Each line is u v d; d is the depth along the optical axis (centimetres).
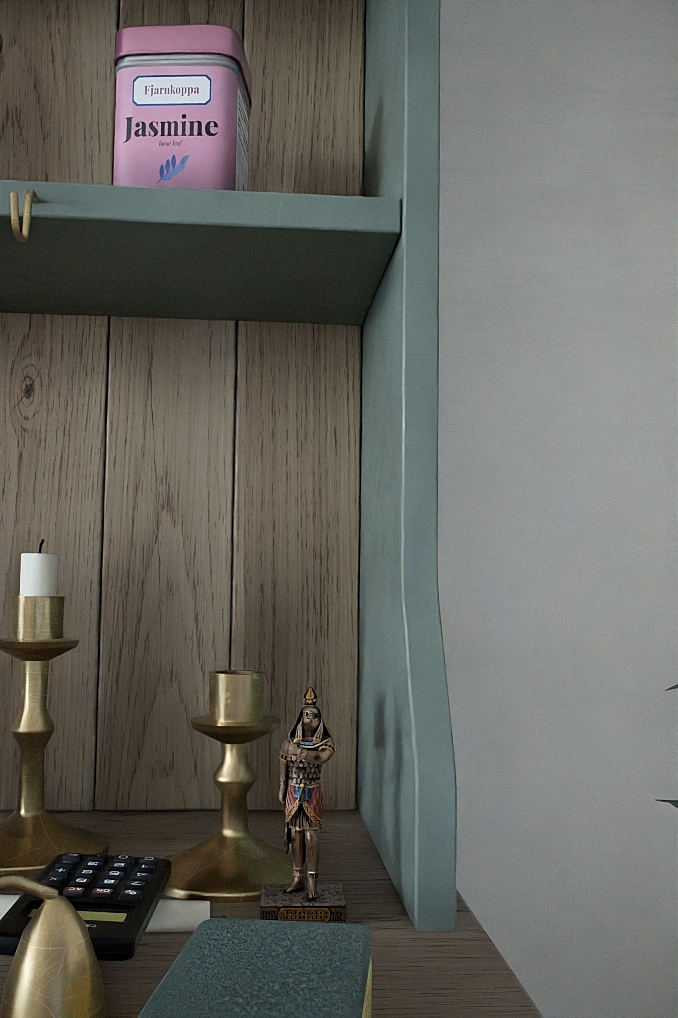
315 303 66.3
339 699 69.6
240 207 52.3
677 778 75.1
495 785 73.9
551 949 73.3
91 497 69.3
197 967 32.1
